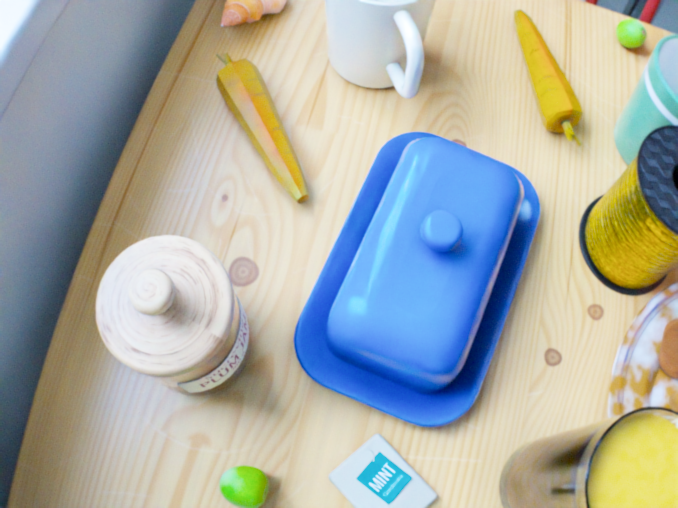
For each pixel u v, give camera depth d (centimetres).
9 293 38.0
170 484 35.5
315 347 37.8
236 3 44.9
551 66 43.9
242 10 44.8
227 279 30.6
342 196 42.6
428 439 36.8
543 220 42.2
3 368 38.5
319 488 35.7
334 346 36.2
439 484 35.8
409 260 34.5
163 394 37.5
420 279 34.1
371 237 35.5
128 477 35.5
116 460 35.9
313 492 35.6
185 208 42.1
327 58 46.9
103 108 45.9
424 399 37.0
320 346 38.1
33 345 42.6
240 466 34.5
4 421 39.4
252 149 43.8
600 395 37.8
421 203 35.7
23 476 35.1
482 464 36.3
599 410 37.4
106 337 29.3
